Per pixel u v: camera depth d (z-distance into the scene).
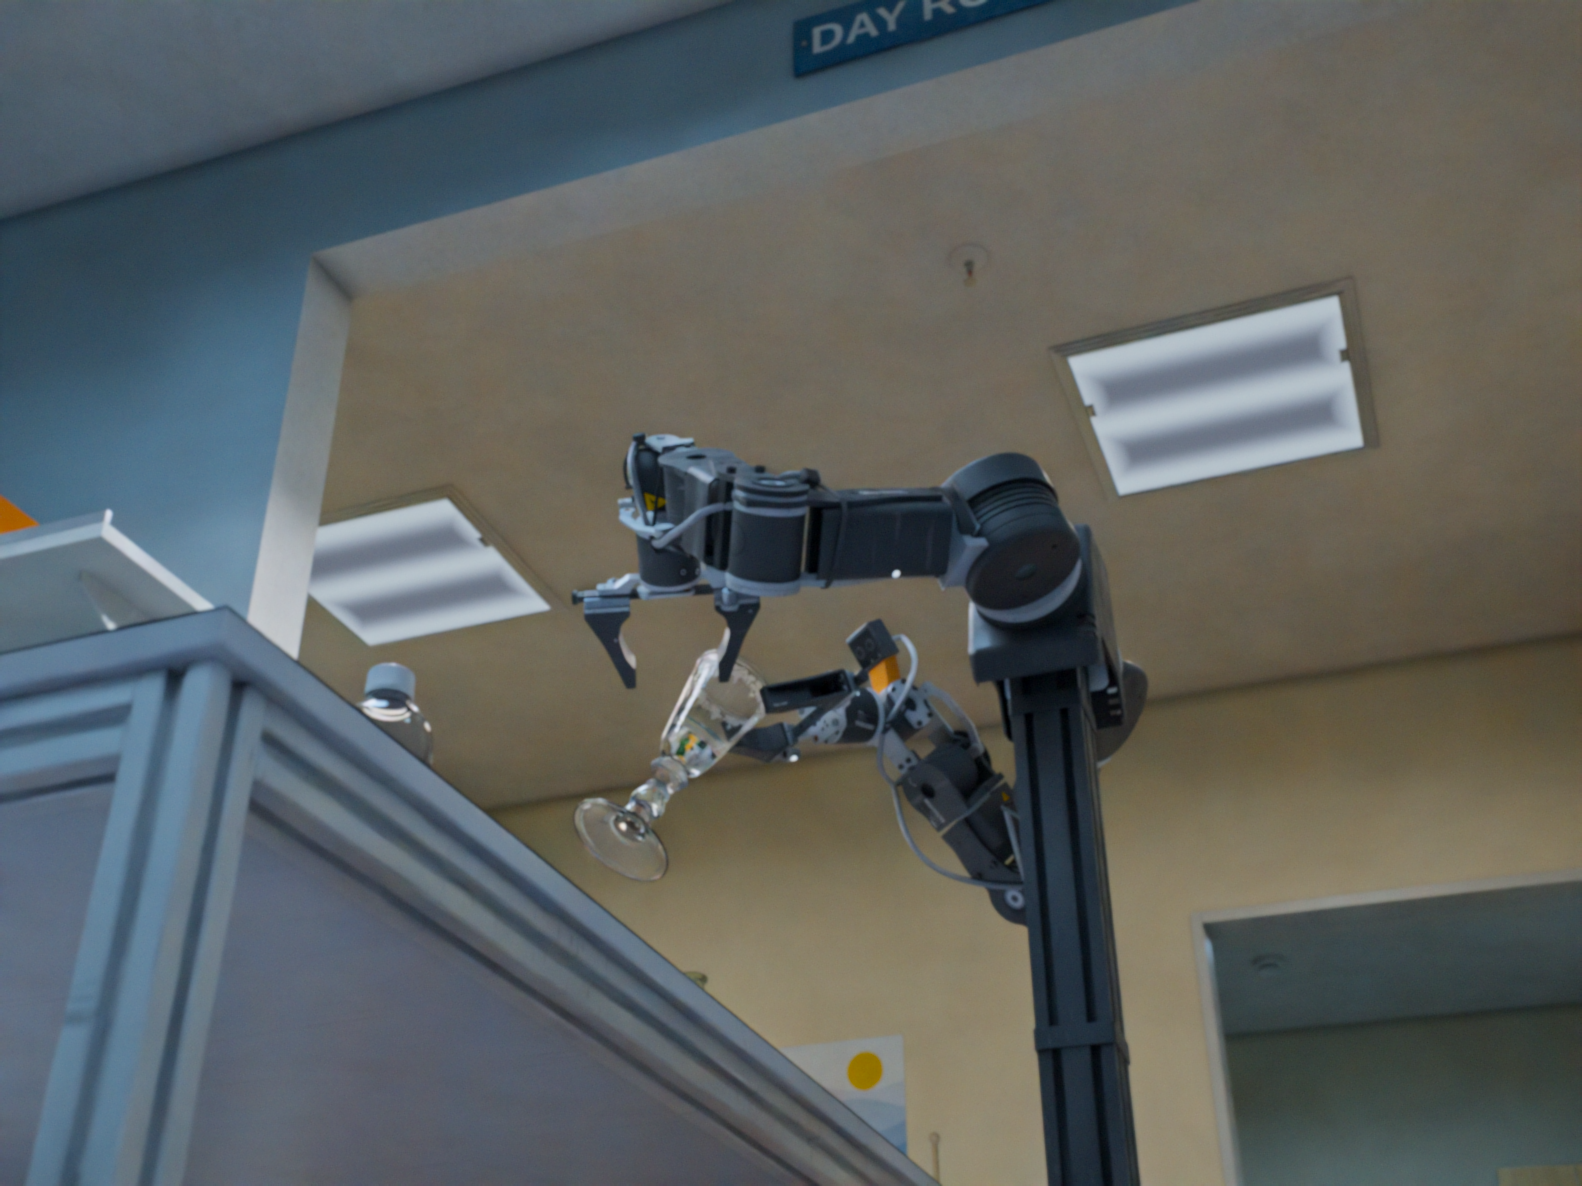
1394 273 3.526
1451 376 3.799
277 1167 1.598
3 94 3.000
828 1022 4.930
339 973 1.175
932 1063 4.769
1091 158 3.264
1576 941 6.578
